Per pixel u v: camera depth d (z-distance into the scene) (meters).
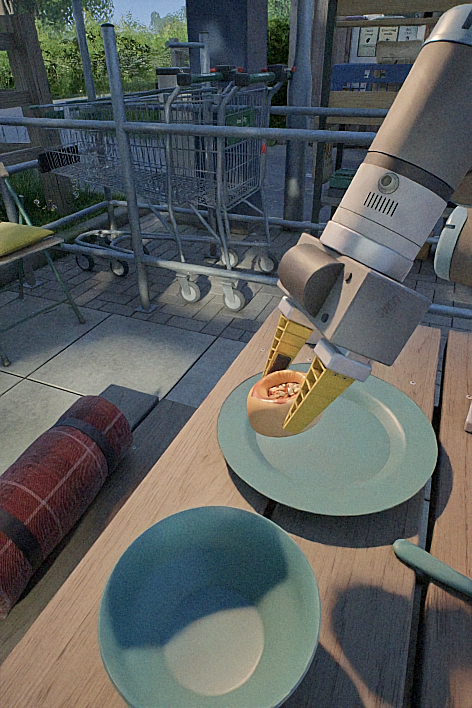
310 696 0.296
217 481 0.446
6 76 12.633
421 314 0.278
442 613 0.338
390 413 0.508
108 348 2.039
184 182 2.415
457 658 0.313
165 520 0.345
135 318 2.280
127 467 0.856
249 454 0.456
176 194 2.141
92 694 0.298
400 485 0.418
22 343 2.084
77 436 0.739
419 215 0.281
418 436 0.472
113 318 2.272
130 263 2.881
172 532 0.350
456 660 0.312
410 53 2.388
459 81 0.257
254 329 2.164
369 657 0.314
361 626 0.331
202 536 0.361
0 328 2.203
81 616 0.340
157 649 0.314
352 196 0.295
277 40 7.337
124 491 0.808
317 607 0.289
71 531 0.742
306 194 4.237
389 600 0.347
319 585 0.357
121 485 0.820
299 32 2.722
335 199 2.750
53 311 2.344
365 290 0.263
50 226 2.639
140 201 3.735
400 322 0.277
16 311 2.349
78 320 2.260
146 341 2.085
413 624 0.621
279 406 0.330
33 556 0.629
